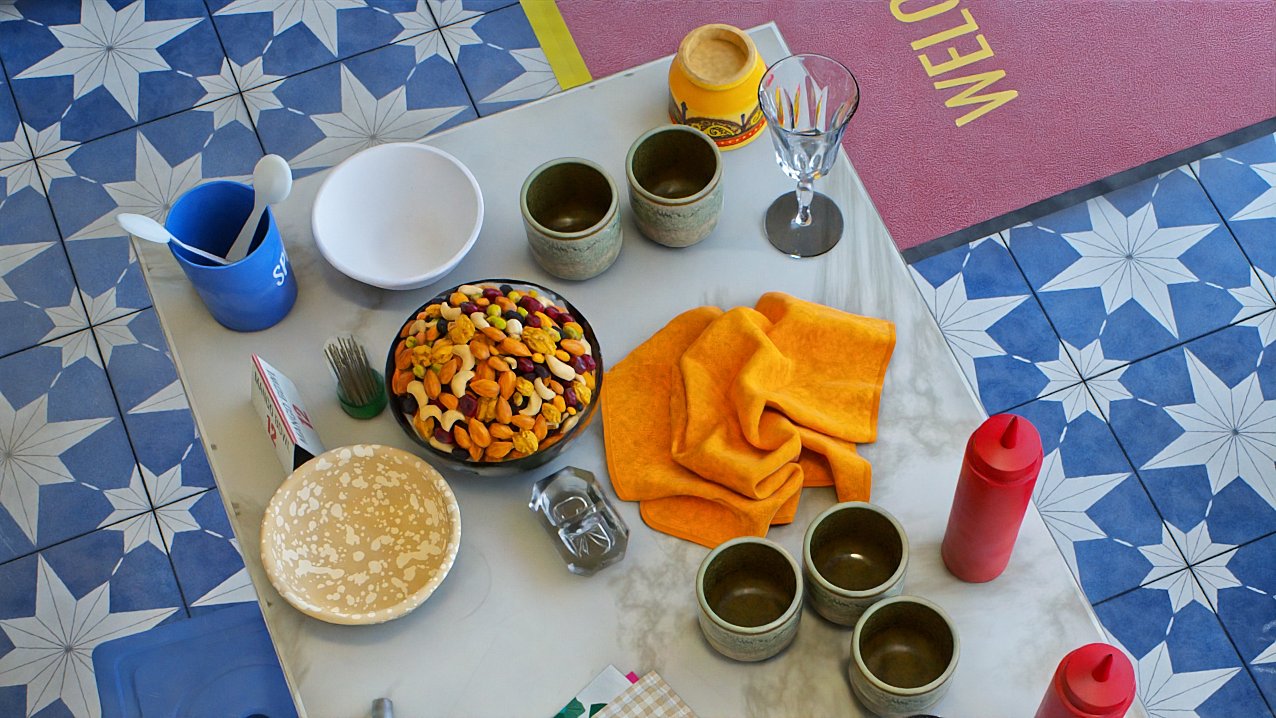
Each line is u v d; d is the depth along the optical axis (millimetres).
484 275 1403
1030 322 2263
